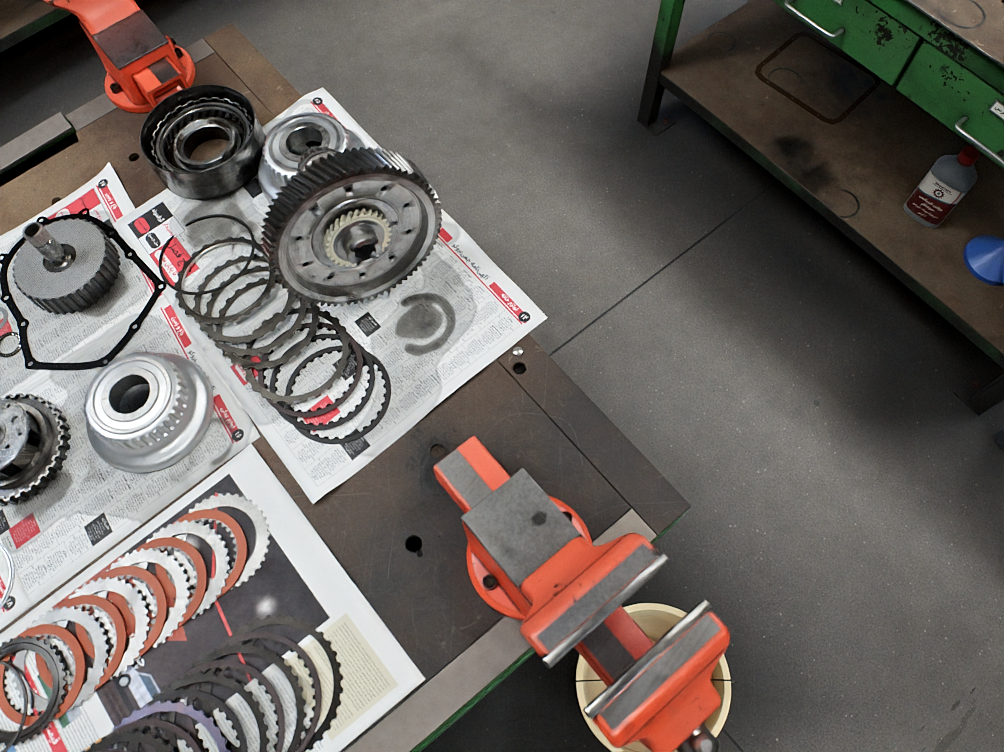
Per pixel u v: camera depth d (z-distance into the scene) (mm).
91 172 1129
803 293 1989
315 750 794
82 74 2384
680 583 1684
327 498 910
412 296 1024
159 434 898
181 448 925
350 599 856
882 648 1615
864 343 1924
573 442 934
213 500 909
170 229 1080
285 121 1063
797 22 2108
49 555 885
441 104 2288
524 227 2092
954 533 1715
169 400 903
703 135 2219
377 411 954
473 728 1569
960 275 1750
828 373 1891
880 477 1775
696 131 2225
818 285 1998
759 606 1659
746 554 1708
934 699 1568
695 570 1696
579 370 1908
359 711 809
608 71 2332
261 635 840
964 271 1754
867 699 1573
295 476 920
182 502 910
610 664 752
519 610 833
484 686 817
